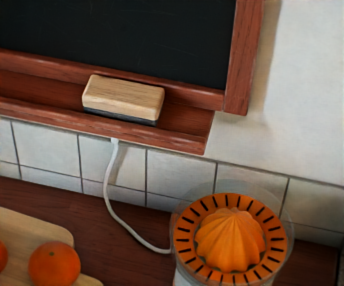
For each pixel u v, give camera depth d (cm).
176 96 96.7
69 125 95.8
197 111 97.2
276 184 107.6
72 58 97.4
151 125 95.0
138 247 114.8
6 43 98.2
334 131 98.0
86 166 114.8
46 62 97.7
